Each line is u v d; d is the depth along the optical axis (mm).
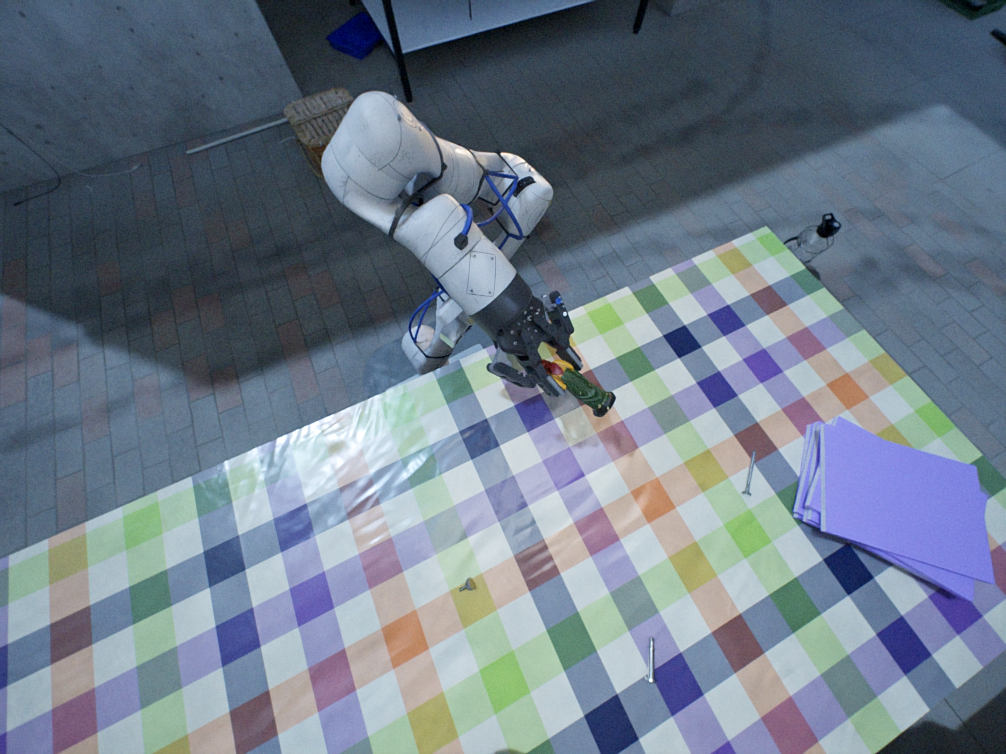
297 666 488
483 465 587
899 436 609
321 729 465
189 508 560
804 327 684
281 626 505
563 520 557
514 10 2001
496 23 1955
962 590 487
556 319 452
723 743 462
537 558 538
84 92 1620
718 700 478
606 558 539
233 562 533
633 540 548
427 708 473
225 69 1759
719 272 728
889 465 537
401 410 619
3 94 1523
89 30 1479
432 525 554
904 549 496
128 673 484
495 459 590
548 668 490
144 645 496
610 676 487
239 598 517
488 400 627
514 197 545
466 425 611
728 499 570
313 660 491
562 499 569
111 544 541
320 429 606
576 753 458
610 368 650
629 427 611
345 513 559
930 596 524
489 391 633
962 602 521
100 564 531
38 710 470
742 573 533
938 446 603
